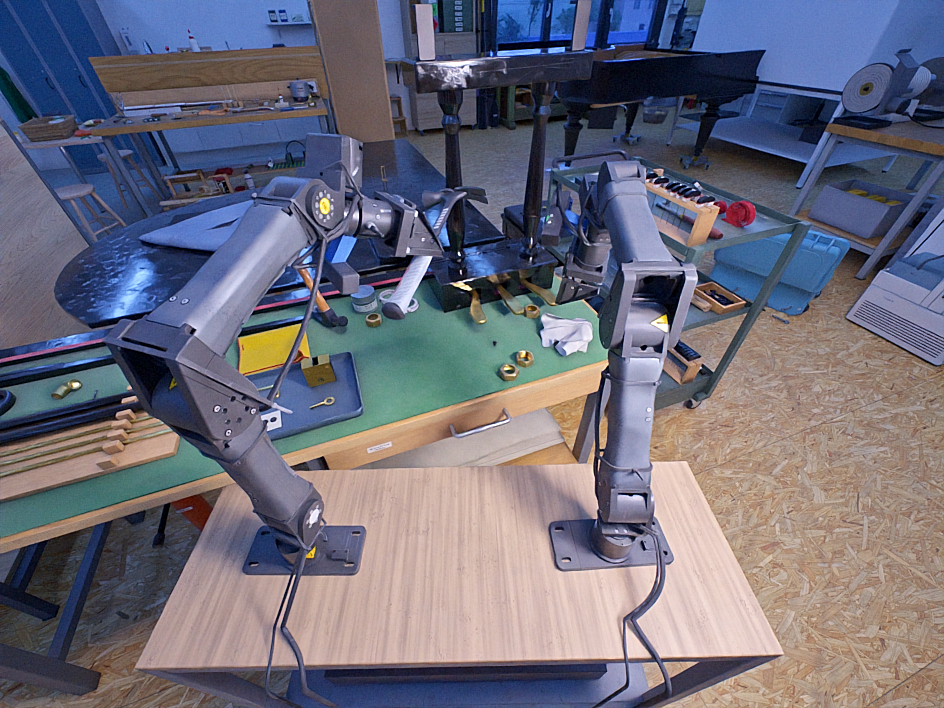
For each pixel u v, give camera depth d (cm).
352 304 108.1
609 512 54.9
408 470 75.0
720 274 243.1
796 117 564.2
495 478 73.2
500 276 101.8
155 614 119.7
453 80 70.8
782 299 223.6
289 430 73.2
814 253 192.5
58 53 405.0
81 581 111.8
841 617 114.4
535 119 84.8
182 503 103.0
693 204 106.7
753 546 130.0
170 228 151.1
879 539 130.6
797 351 201.5
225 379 36.2
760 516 137.5
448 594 58.8
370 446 80.2
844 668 105.7
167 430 74.0
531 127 600.6
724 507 140.3
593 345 92.2
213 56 314.0
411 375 86.2
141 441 73.1
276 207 42.3
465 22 510.6
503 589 59.1
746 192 371.6
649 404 51.9
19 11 379.9
